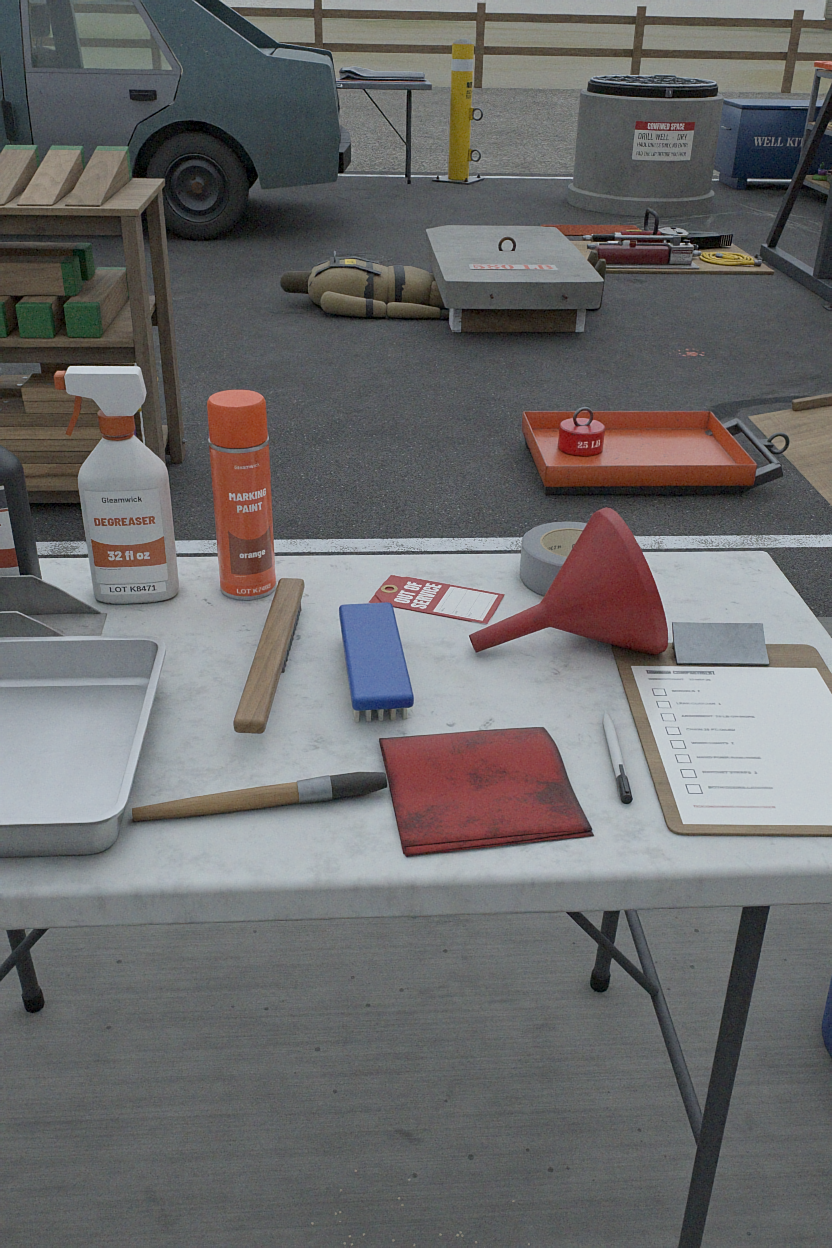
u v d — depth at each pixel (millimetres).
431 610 1287
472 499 3411
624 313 5403
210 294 5562
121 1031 1664
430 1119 1545
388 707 1063
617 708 1123
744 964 1092
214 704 1114
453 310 4996
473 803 979
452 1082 1598
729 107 8789
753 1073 1622
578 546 1191
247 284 5761
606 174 7729
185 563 1381
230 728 1079
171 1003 1711
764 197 8540
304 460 3661
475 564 1395
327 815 969
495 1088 1591
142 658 1132
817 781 1019
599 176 7772
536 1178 1472
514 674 1174
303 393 4256
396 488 3474
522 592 1333
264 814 969
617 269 6160
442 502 3387
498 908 922
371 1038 1662
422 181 8886
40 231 2883
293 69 6280
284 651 1139
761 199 8455
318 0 16423
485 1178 1471
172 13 6154
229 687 1141
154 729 1075
